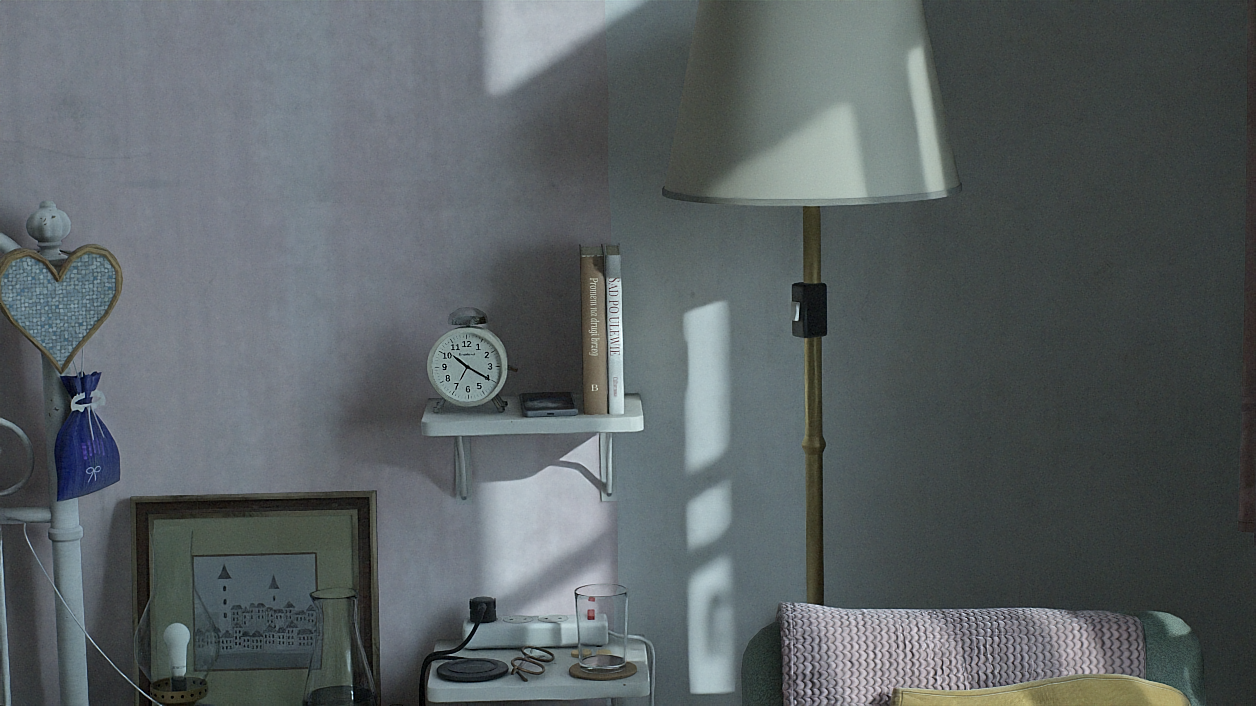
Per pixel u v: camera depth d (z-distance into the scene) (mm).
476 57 3500
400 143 3516
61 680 3557
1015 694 3054
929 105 3227
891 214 3546
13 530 3585
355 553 3563
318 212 3528
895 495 3606
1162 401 3594
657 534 3608
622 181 3531
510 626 3550
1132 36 3516
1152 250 3561
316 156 3516
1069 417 3595
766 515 3607
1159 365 3586
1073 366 3584
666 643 3632
